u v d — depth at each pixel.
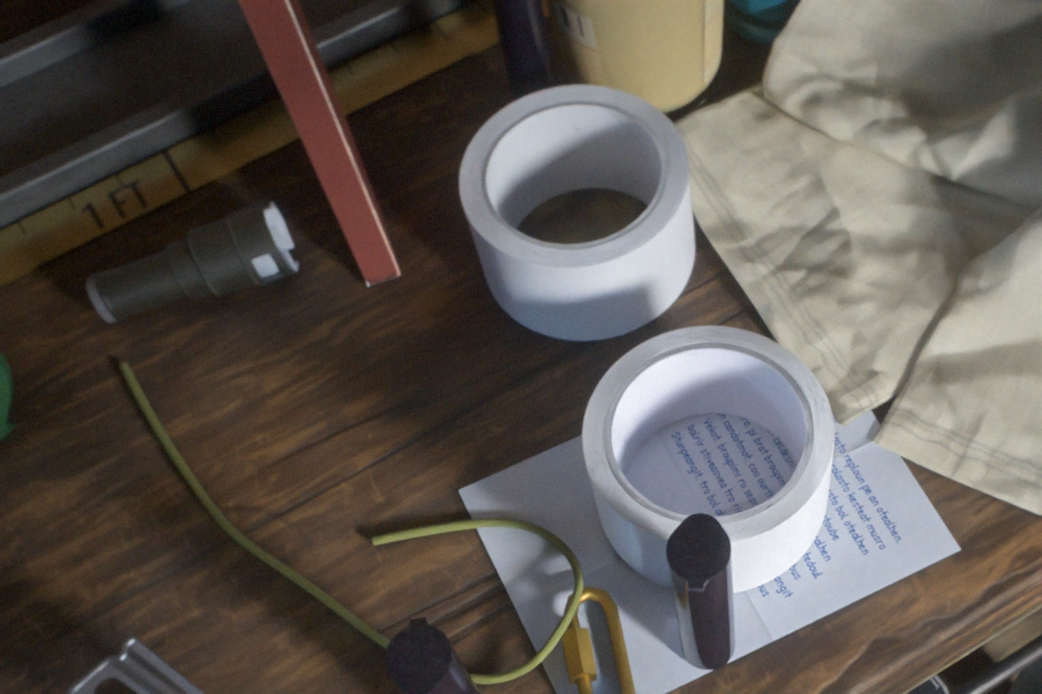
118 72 0.606
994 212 0.559
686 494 0.514
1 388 0.516
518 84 0.555
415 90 0.601
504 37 0.533
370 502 0.518
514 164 0.541
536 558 0.505
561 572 0.503
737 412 0.524
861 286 0.547
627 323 0.539
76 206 0.579
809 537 0.493
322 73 0.492
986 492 0.509
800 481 0.462
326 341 0.549
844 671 0.485
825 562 0.501
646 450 0.522
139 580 0.508
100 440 0.533
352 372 0.542
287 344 0.549
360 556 0.509
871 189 0.566
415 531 0.508
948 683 1.287
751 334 0.487
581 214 0.570
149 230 0.574
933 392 0.526
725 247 0.553
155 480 0.525
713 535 0.412
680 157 0.517
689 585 0.406
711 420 0.527
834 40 0.579
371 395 0.538
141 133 0.578
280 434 0.532
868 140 0.561
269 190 0.581
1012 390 0.526
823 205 0.562
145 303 0.543
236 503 0.520
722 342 0.486
